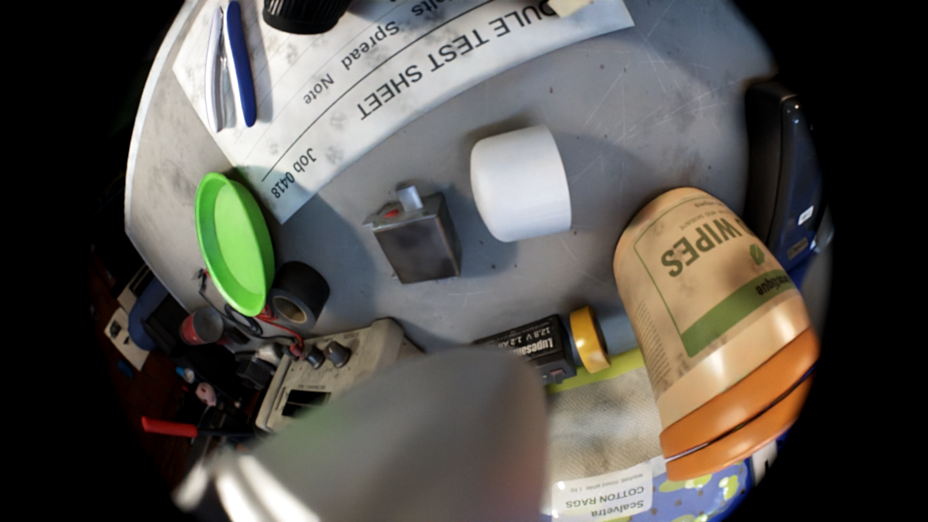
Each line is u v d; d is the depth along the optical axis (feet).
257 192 0.586
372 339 0.806
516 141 0.361
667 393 0.322
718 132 0.363
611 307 0.760
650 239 0.462
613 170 0.485
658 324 0.389
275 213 0.629
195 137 0.463
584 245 0.618
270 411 0.768
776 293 0.189
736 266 0.269
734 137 0.353
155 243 0.804
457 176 0.537
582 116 0.425
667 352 0.347
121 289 3.863
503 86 0.411
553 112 0.430
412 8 0.321
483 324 0.851
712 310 0.278
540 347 0.736
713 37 0.225
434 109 0.450
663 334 0.369
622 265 0.553
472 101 0.435
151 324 2.696
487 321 0.839
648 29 0.278
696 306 0.310
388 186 0.563
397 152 0.511
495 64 0.384
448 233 0.547
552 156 0.336
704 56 0.266
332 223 0.639
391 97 0.436
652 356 0.395
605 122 0.424
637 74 0.346
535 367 0.699
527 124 0.452
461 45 0.366
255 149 0.503
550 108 0.426
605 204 0.539
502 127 0.462
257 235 0.515
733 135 0.351
